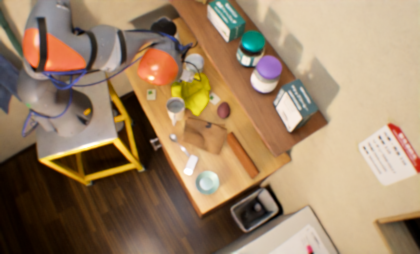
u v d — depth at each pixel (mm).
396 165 709
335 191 1101
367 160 824
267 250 1307
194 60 1476
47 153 1350
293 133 921
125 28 1671
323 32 756
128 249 1932
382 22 557
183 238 1980
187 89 1374
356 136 832
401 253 841
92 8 1403
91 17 1451
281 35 951
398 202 759
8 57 1317
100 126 1412
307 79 939
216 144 1332
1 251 1840
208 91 1426
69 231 1948
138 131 2243
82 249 1909
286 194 1648
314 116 944
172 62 983
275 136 916
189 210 2052
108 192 2070
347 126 853
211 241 1980
